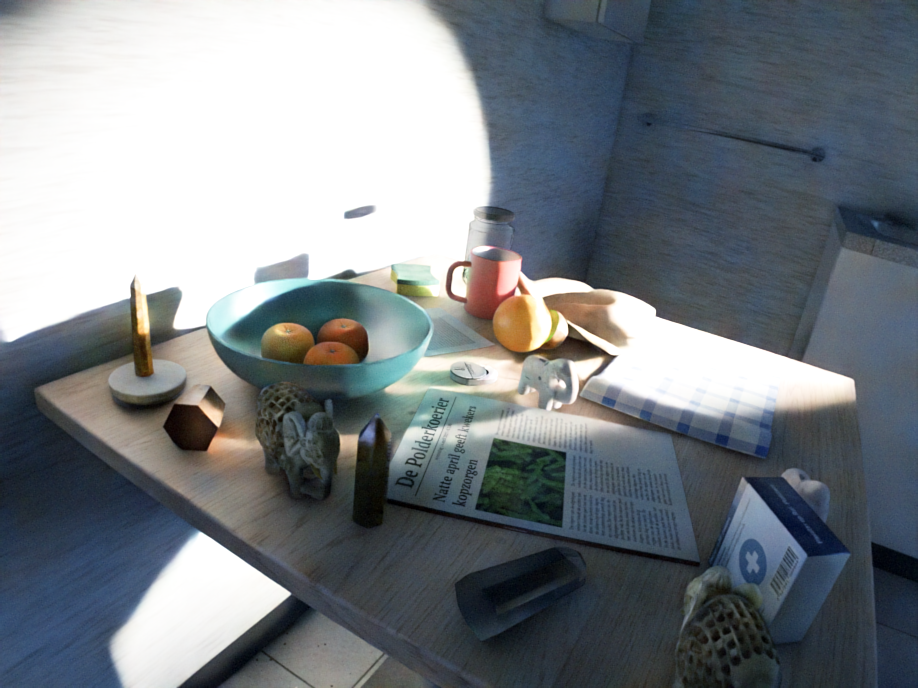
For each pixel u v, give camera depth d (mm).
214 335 591
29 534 646
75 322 634
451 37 1086
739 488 458
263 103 771
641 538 505
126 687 850
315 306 782
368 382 597
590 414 705
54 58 520
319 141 885
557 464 593
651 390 768
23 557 645
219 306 675
